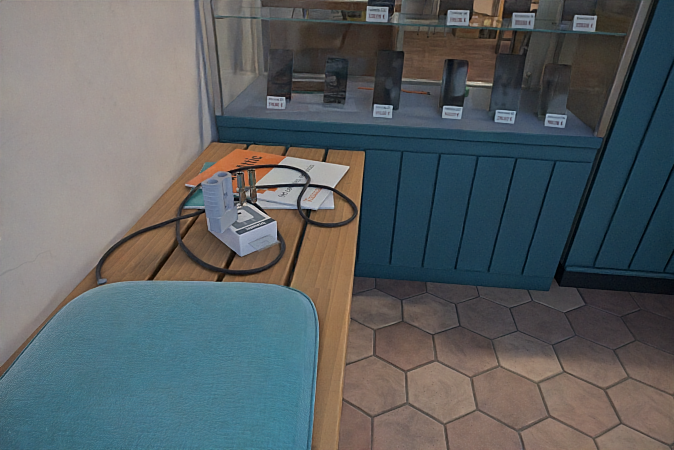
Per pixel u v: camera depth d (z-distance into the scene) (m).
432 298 1.347
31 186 0.575
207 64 1.147
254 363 0.480
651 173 1.165
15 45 0.533
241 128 1.208
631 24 1.006
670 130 1.106
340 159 1.057
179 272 0.664
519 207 1.248
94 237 0.717
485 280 1.391
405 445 0.936
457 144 1.179
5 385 0.448
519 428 0.979
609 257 1.301
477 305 1.326
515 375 1.104
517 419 0.998
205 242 0.736
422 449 0.929
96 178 0.711
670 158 1.141
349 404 1.021
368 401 1.026
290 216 0.818
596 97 1.221
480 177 1.213
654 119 1.096
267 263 0.691
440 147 1.187
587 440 0.959
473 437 0.956
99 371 0.463
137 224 0.778
